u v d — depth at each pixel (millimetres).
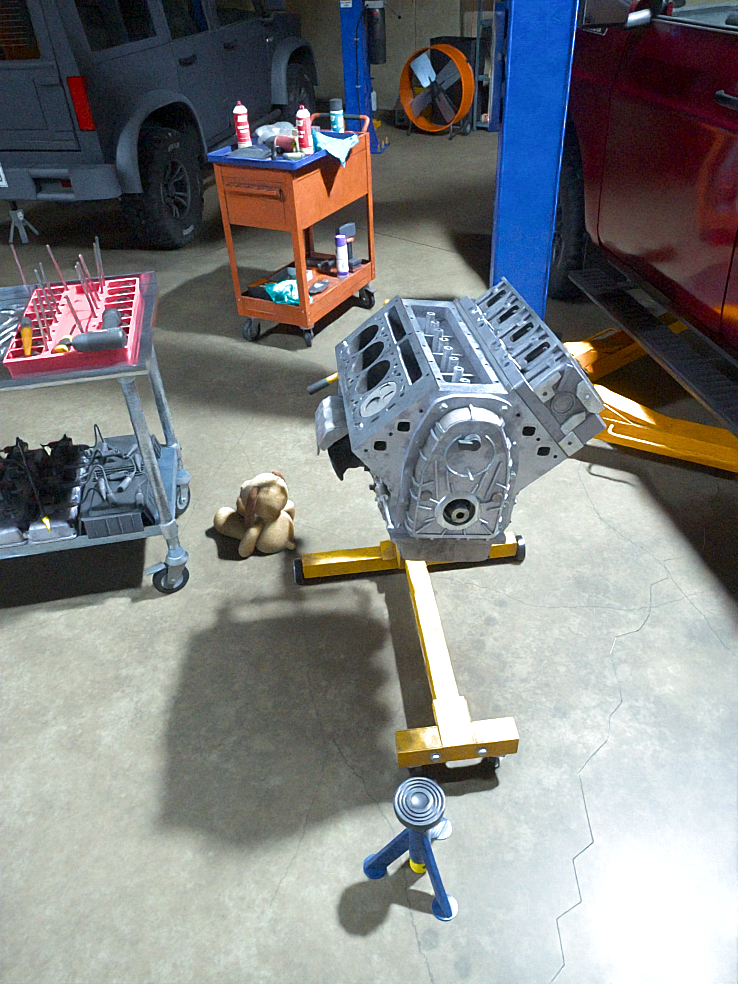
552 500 2842
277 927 1660
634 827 1804
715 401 2566
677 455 2822
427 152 7403
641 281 3300
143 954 1629
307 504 2895
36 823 1887
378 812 1866
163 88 5084
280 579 2563
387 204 6048
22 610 2503
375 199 6179
